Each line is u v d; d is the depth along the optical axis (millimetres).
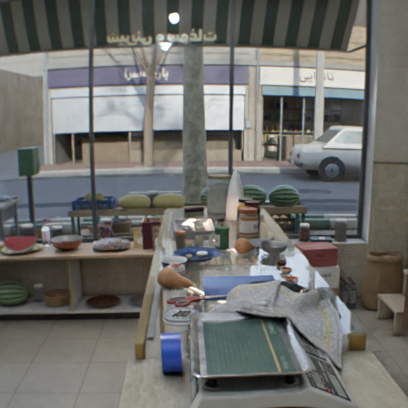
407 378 3170
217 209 3053
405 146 4277
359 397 1164
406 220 4472
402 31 3982
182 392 1170
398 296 4061
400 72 4084
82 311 3907
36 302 4049
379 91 4108
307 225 4408
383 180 4337
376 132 4207
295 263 2123
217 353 1092
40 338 3589
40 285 4057
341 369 1298
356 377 1258
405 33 3990
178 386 1196
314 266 4147
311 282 1820
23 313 3838
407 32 3989
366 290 4315
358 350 1414
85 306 4003
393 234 4492
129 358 3356
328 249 4137
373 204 4386
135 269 4250
